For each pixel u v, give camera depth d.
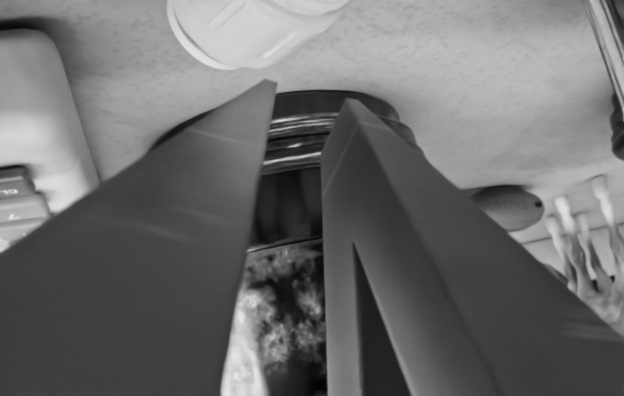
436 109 0.246
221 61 0.121
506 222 0.380
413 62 0.202
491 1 0.173
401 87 0.219
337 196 0.077
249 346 0.189
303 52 0.182
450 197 0.062
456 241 0.056
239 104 0.068
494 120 0.271
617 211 0.594
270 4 0.108
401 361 0.055
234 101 0.068
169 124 0.212
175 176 0.052
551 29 0.196
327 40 0.178
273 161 0.192
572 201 0.494
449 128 0.270
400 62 0.200
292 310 0.188
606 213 0.414
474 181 0.369
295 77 0.197
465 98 0.240
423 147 0.289
